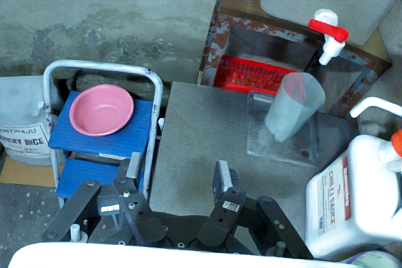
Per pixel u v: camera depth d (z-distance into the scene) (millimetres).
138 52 1122
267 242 197
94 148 1036
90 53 1115
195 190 700
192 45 1077
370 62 622
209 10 902
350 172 537
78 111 1015
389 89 636
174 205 685
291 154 757
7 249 1370
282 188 734
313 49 1015
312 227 671
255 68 1170
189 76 1255
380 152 511
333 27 456
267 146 751
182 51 1112
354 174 523
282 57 1087
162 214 183
